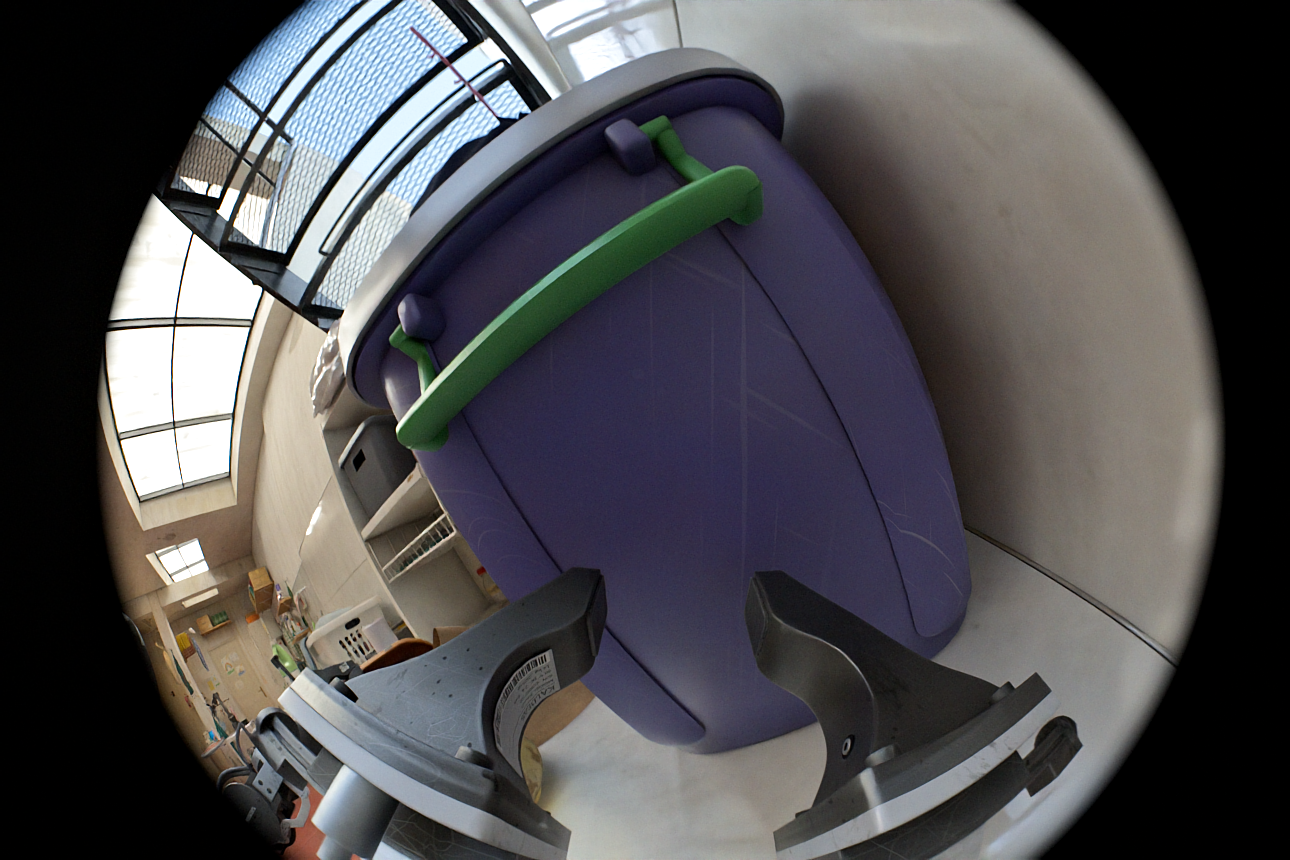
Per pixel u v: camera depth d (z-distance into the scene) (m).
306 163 0.376
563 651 0.063
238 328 0.698
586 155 0.080
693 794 0.097
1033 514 0.083
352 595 0.914
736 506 0.096
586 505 0.102
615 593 0.106
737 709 0.110
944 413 0.139
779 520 0.095
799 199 0.077
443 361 0.102
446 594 0.626
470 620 0.643
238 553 1.451
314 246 0.473
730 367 0.090
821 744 0.095
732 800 0.086
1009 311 0.065
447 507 0.109
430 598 0.578
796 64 0.064
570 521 0.104
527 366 0.098
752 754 0.110
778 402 0.090
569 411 0.098
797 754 0.097
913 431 0.083
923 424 0.082
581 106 0.066
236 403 0.942
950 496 0.084
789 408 0.090
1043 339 0.054
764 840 0.057
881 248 0.117
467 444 0.103
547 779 0.134
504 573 0.109
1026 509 0.088
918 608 0.091
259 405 1.005
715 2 0.050
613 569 0.105
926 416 0.082
